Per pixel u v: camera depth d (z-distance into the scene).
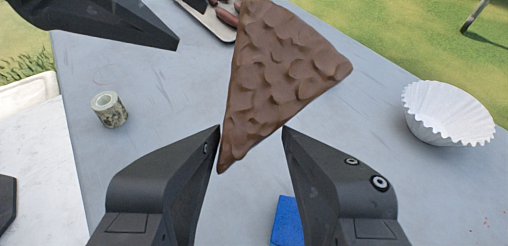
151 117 0.455
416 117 0.468
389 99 0.500
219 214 0.339
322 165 0.084
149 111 0.465
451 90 0.440
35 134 0.514
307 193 0.110
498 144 0.429
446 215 0.345
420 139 0.428
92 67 0.550
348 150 0.415
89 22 0.110
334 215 0.072
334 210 0.072
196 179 0.115
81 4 0.111
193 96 0.495
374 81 0.537
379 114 0.471
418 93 0.455
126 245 0.062
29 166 0.465
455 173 0.389
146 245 0.062
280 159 0.400
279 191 0.363
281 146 0.417
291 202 0.326
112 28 0.113
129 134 0.428
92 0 0.097
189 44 0.620
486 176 0.387
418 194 0.365
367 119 0.462
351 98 0.500
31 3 0.110
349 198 0.069
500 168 0.397
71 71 0.540
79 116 0.453
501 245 0.320
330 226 0.075
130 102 0.480
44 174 0.454
